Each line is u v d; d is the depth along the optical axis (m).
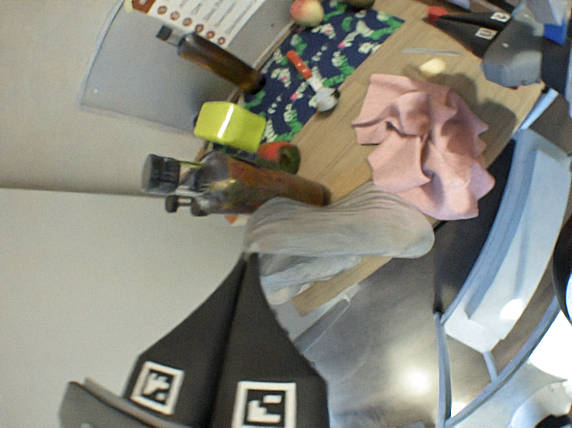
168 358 0.058
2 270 0.111
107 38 0.206
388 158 0.293
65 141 0.295
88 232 0.349
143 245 0.456
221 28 0.344
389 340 1.032
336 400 1.179
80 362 0.172
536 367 0.107
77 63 0.197
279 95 0.426
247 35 0.392
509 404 0.115
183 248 0.547
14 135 0.155
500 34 0.069
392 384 0.966
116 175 0.481
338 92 0.326
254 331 0.072
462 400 0.642
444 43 0.217
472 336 0.602
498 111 0.182
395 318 1.030
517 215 0.501
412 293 0.989
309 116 0.380
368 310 1.131
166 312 0.385
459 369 0.729
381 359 1.042
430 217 0.259
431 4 0.209
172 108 0.449
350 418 1.085
